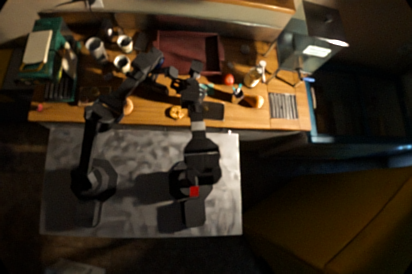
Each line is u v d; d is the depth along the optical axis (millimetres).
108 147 934
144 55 739
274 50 1227
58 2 898
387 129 1557
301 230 1068
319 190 1425
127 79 710
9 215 1542
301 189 1643
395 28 1038
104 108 657
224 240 1797
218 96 1097
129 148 948
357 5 927
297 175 2047
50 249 1548
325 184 1462
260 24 1108
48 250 1543
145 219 889
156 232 884
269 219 1435
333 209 1079
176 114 1025
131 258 1645
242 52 1167
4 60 1112
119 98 676
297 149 1438
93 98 985
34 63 732
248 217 1695
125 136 958
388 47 1224
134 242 1679
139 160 943
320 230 967
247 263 1779
